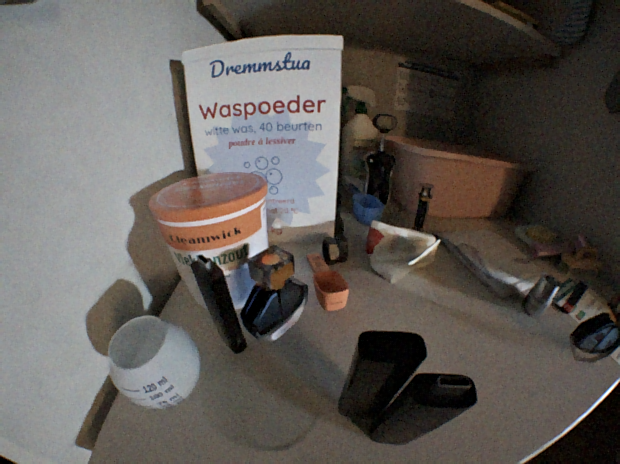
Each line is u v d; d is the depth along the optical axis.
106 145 0.140
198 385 0.134
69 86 0.089
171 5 0.172
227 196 0.160
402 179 0.413
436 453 0.088
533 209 0.374
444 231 0.348
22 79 0.050
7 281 0.058
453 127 0.568
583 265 0.196
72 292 0.108
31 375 0.058
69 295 0.105
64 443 0.059
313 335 0.182
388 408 0.087
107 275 0.147
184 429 0.103
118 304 0.156
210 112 0.230
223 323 0.140
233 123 0.237
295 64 0.203
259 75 0.209
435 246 0.230
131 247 0.182
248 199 0.161
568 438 0.353
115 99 0.139
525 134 0.369
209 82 0.211
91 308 0.124
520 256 0.260
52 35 0.057
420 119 0.561
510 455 0.070
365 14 0.305
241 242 0.174
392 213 0.412
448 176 0.340
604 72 0.129
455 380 0.062
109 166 0.148
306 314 0.203
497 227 0.363
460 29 0.282
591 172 0.216
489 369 0.133
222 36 0.351
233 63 0.201
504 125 0.431
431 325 0.183
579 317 0.148
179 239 0.153
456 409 0.058
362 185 0.484
